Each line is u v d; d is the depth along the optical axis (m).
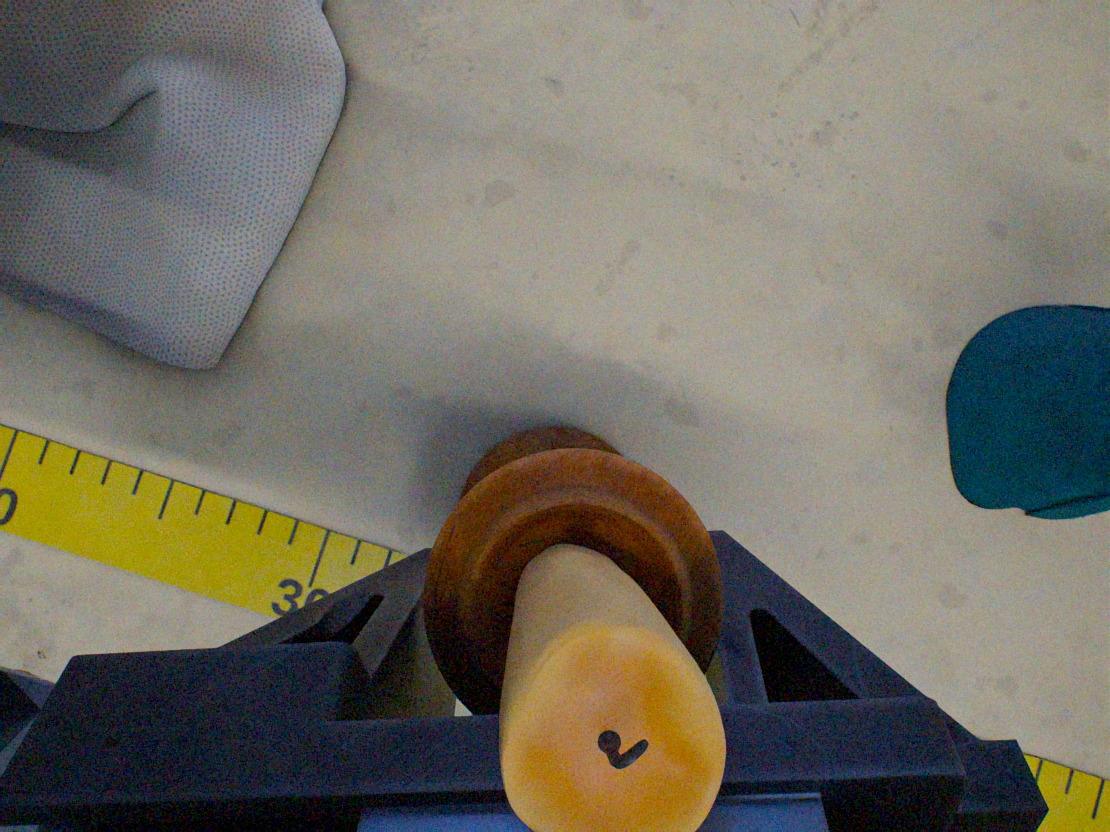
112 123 0.232
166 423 0.239
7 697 0.404
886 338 0.247
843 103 0.251
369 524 0.239
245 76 0.231
